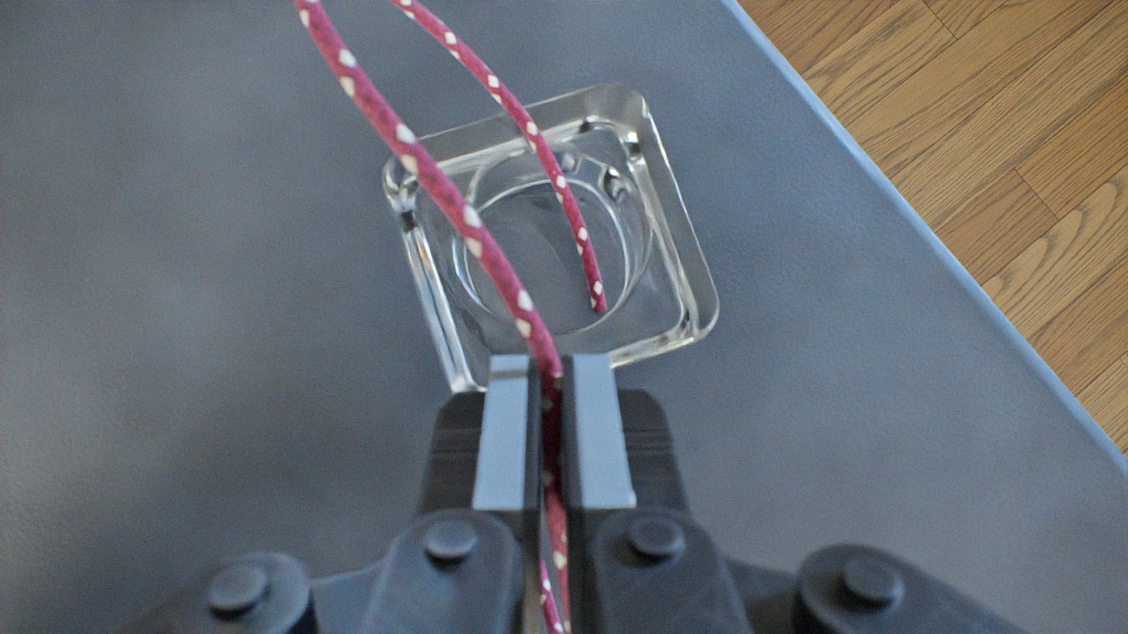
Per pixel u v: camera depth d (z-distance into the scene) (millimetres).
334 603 77
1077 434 198
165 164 197
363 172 199
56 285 191
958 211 970
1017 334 203
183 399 189
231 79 201
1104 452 198
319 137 200
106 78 199
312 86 201
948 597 70
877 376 198
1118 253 972
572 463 90
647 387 194
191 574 183
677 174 203
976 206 972
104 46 200
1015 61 1002
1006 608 191
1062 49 1008
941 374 198
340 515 187
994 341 200
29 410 187
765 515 191
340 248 196
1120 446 937
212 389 189
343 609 76
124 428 187
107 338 190
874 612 68
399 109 202
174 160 197
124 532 184
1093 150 990
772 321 198
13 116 197
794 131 206
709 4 210
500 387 106
